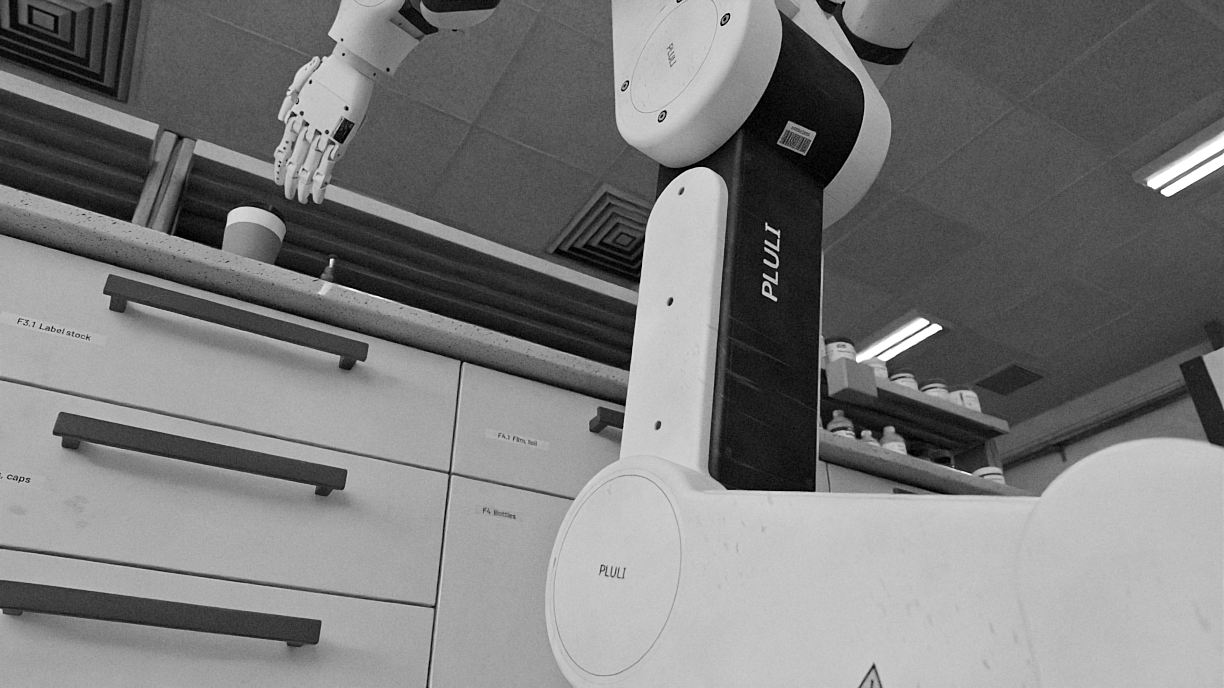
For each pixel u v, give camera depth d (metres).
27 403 0.774
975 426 2.726
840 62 0.729
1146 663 0.274
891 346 4.808
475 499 0.964
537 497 1.007
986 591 0.350
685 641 0.472
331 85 0.948
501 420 1.028
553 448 1.050
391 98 3.304
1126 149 3.521
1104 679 0.282
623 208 3.863
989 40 3.059
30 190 1.768
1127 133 3.447
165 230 1.643
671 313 0.638
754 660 0.431
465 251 1.943
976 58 3.129
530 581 0.955
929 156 3.571
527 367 1.062
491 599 0.922
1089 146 3.509
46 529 0.739
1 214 0.810
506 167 3.628
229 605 0.788
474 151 3.547
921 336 4.720
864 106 0.722
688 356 0.606
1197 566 0.272
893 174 3.665
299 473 0.833
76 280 0.844
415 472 0.941
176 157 1.728
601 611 0.536
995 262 4.204
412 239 1.907
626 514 0.548
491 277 1.995
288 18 2.990
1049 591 0.305
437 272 2.000
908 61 3.145
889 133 0.739
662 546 0.511
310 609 0.823
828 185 0.725
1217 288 4.385
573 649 0.545
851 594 0.399
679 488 0.517
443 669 0.863
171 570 0.780
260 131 3.456
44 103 1.528
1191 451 0.283
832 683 0.392
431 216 3.909
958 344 4.872
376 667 0.831
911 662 0.365
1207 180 3.616
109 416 0.805
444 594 0.897
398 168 3.637
